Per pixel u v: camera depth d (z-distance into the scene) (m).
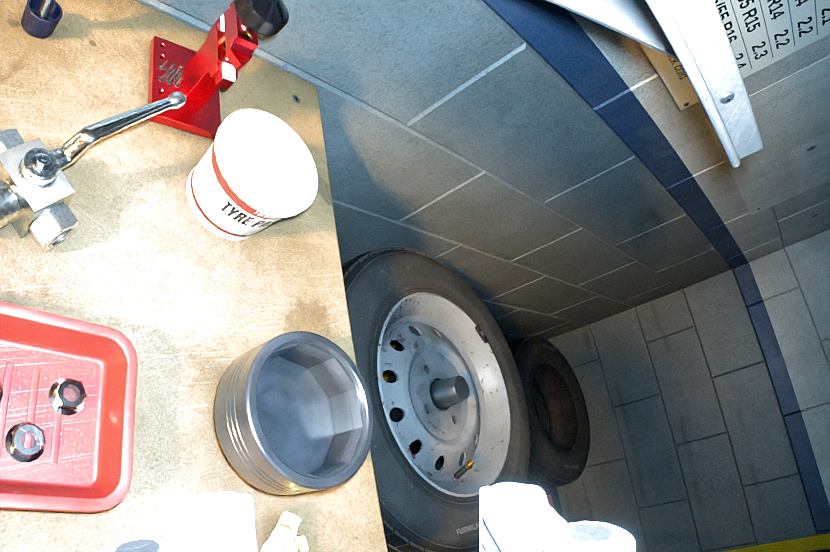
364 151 0.831
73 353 0.322
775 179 1.205
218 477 0.376
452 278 1.017
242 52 0.432
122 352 0.330
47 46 0.384
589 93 0.785
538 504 0.098
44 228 0.315
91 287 0.354
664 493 1.975
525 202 1.098
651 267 1.703
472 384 0.973
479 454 0.938
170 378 0.377
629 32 0.277
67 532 0.281
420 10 0.585
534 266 1.475
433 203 1.033
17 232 0.323
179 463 0.357
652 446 2.046
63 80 0.387
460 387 0.875
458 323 1.008
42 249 0.326
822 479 1.601
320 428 0.412
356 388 0.412
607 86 0.774
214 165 0.414
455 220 1.120
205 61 0.453
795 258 1.789
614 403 2.188
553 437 2.207
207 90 0.470
